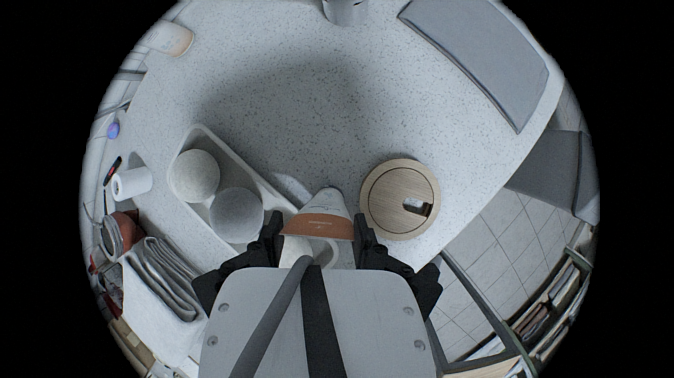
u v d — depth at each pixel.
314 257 0.296
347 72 0.237
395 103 0.244
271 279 0.102
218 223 0.217
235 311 0.082
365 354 0.069
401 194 0.253
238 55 0.234
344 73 0.238
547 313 1.044
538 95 0.213
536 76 0.199
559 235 1.175
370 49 0.228
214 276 0.117
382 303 0.093
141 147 0.271
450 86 0.233
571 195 0.548
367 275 0.111
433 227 0.280
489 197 0.265
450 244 1.233
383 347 0.072
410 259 0.293
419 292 0.120
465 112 0.240
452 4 0.187
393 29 0.218
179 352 0.244
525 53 0.194
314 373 0.055
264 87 0.246
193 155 0.216
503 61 0.207
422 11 0.196
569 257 1.091
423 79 0.234
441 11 0.195
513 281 1.286
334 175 0.270
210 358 0.061
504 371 0.395
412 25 0.210
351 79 0.240
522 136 0.239
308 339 0.069
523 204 1.142
